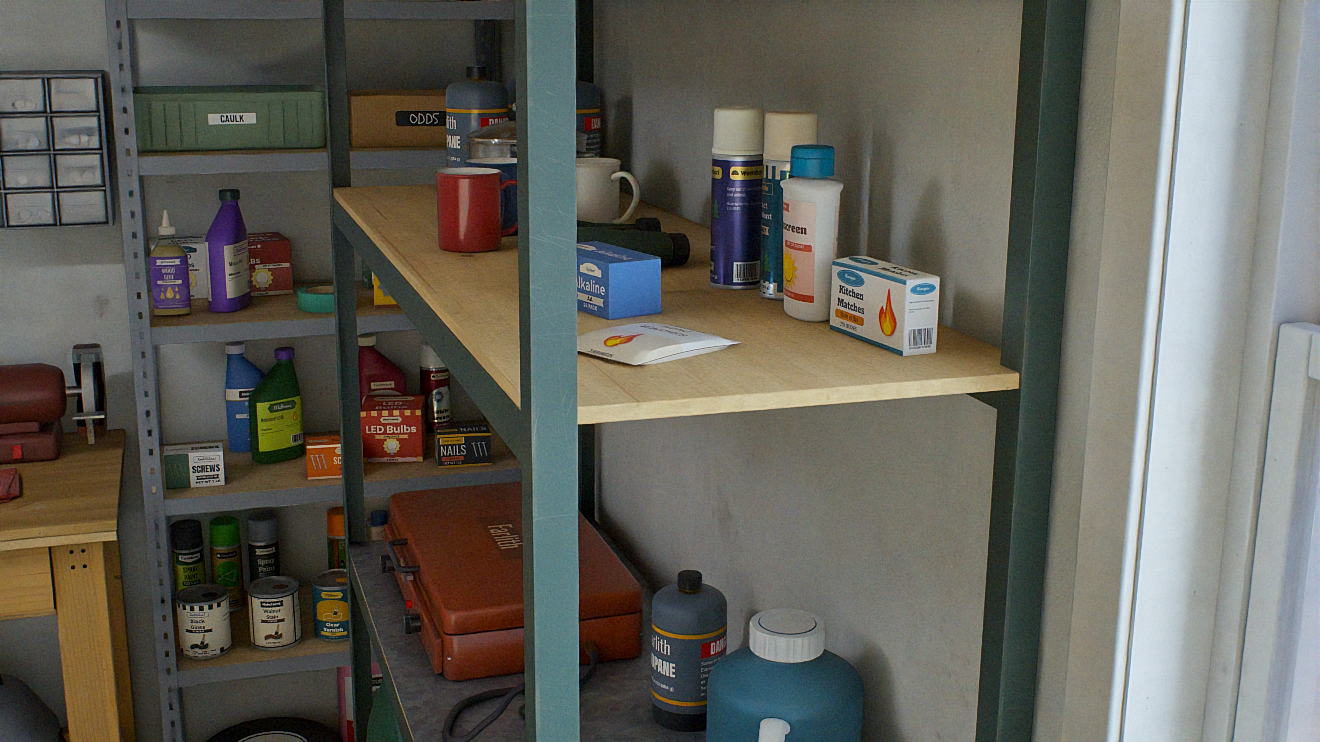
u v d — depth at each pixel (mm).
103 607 2695
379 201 2257
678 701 1905
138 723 3349
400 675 2069
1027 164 1193
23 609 2640
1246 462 1143
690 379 1197
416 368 3360
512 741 1886
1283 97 1078
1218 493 1163
